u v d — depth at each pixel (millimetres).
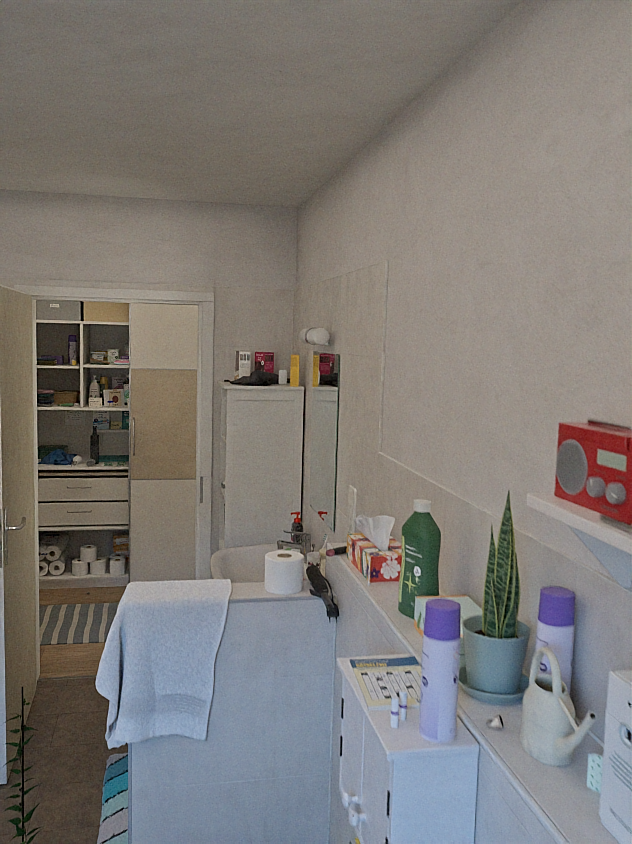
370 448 2536
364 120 2352
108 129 2543
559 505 1099
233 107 2256
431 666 1193
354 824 1327
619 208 1180
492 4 1518
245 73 1959
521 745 1186
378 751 1261
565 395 1334
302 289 3777
